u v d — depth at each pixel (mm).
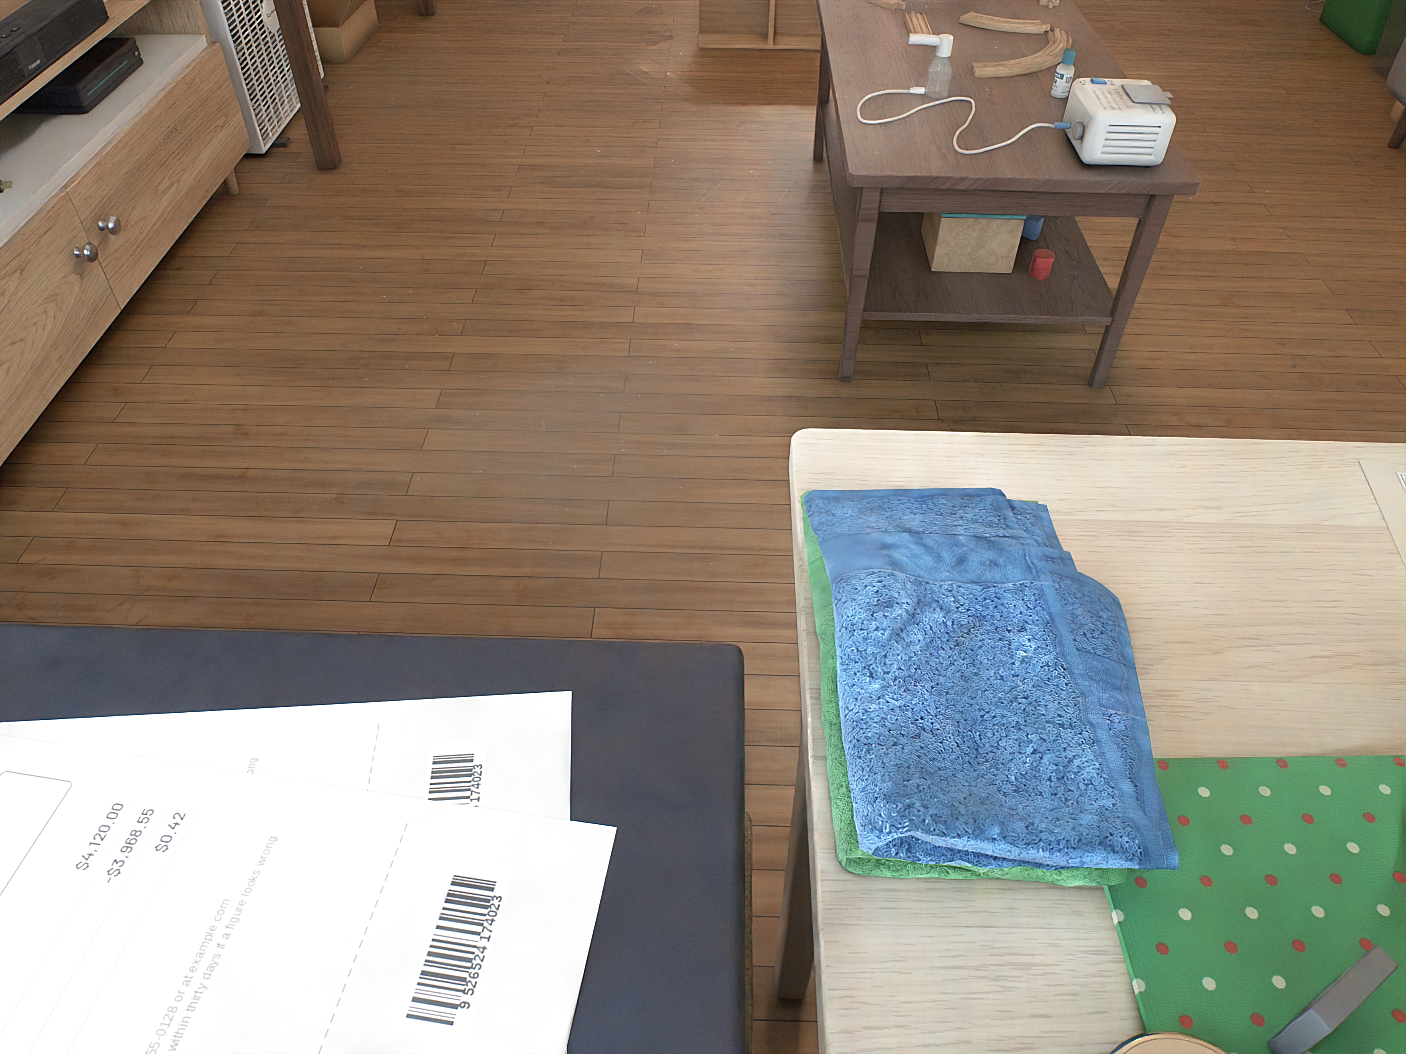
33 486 1652
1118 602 496
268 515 1607
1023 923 394
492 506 1625
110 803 381
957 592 475
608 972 340
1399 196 2422
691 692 422
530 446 1731
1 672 426
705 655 436
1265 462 591
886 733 413
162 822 376
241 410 1797
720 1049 322
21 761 394
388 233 2248
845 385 1860
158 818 377
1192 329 2001
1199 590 519
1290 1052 348
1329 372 1903
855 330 1784
